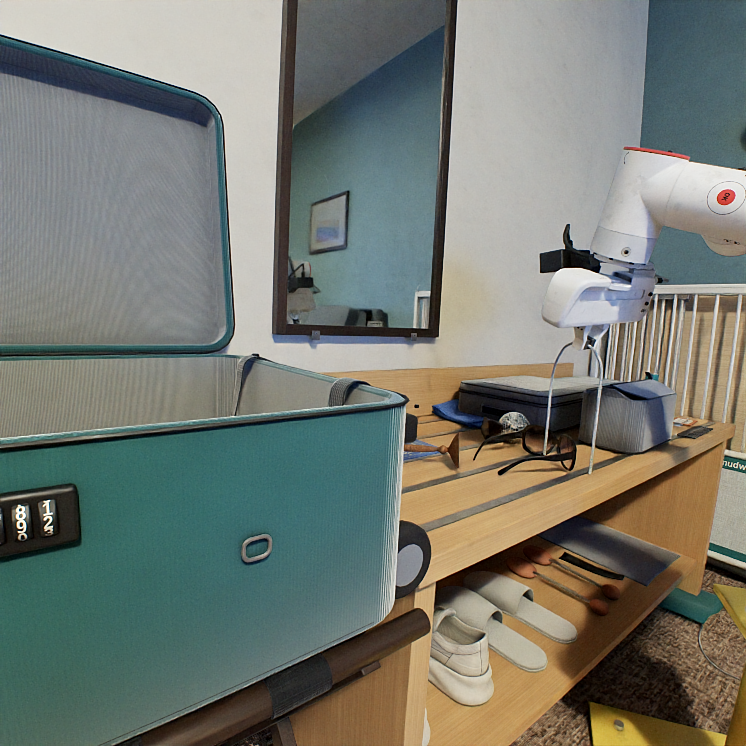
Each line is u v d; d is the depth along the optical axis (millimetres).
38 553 206
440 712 711
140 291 659
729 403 1388
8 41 542
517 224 1330
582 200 1543
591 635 909
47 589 210
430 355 1171
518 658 825
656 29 1690
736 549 1281
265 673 295
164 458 238
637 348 1613
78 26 628
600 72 1527
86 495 217
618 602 1026
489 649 863
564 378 1408
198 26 730
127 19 665
